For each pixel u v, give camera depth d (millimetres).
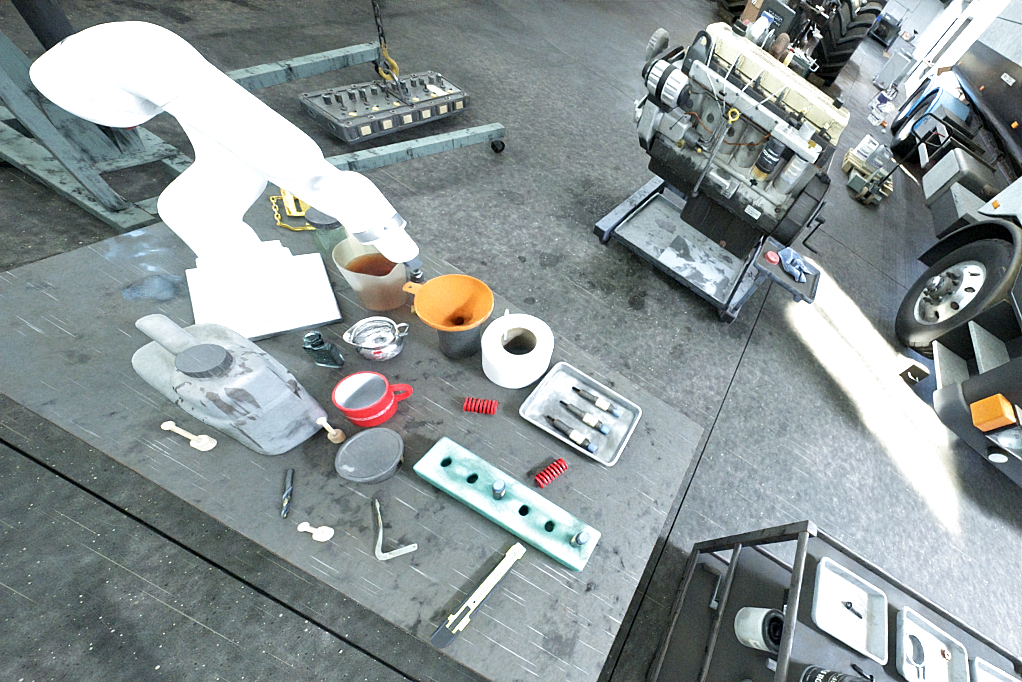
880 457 2428
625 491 865
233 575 1091
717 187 1936
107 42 397
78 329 642
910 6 16899
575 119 3173
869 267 3918
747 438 2082
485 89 2885
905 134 6680
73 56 400
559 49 3773
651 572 1523
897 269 4182
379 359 783
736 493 1871
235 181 617
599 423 905
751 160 1885
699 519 1723
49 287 656
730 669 1044
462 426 801
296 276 760
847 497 2140
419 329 876
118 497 1073
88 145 1296
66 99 422
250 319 733
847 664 851
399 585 630
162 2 2094
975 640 1022
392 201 1991
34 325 623
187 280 731
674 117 1779
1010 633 2081
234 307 707
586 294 2180
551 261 2209
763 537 1119
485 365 845
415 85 2268
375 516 665
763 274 1694
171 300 716
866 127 7321
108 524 1040
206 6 2208
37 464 1047
